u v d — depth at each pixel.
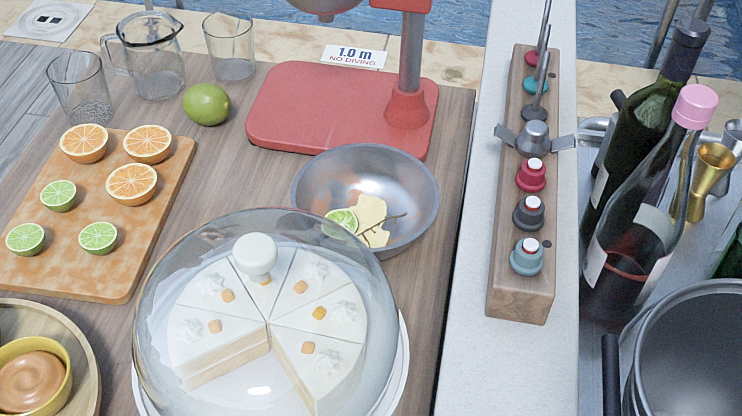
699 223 0.895
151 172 0.899
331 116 1.011
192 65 1.124
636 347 0.543
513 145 0.645
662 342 0.622
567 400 0.532
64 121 1.030
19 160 0.974
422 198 0.885
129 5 2.639
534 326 0.575
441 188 0.954
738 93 2.363
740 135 0.893
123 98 1.067
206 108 0.985
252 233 0.571
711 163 0.865
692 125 0.599
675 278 0.835
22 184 0.943
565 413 0.524
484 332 0.570
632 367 0.567
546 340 0.567
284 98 1.036
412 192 0.903
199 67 1.121
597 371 0.750
